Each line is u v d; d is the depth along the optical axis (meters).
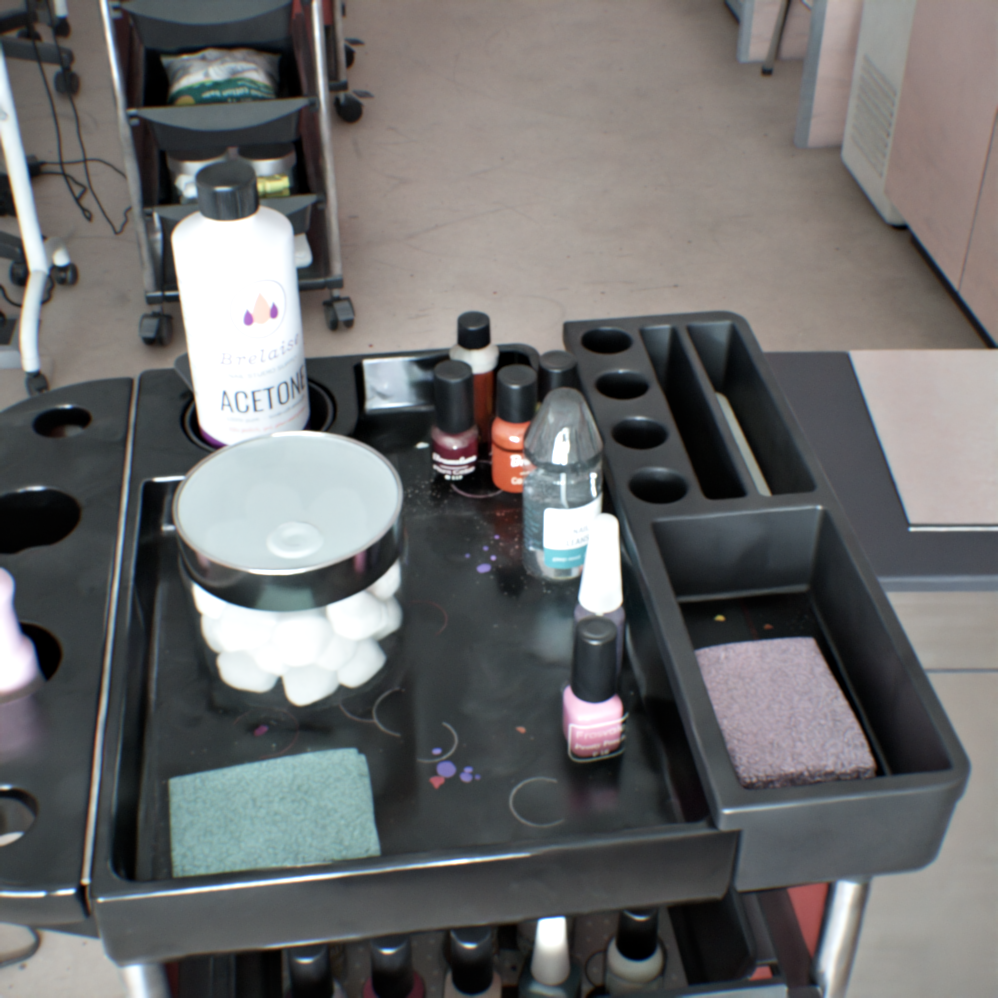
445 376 0.809
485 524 0.820
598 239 2.837
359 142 3.176
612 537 0.661
